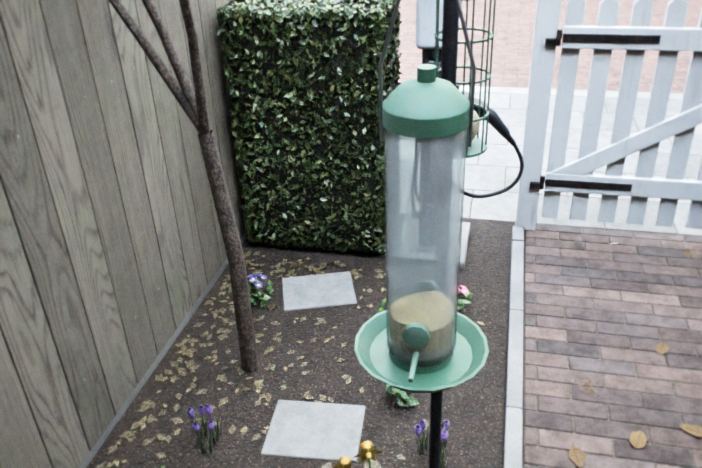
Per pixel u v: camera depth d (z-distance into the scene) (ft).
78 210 5.809
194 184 7.994
